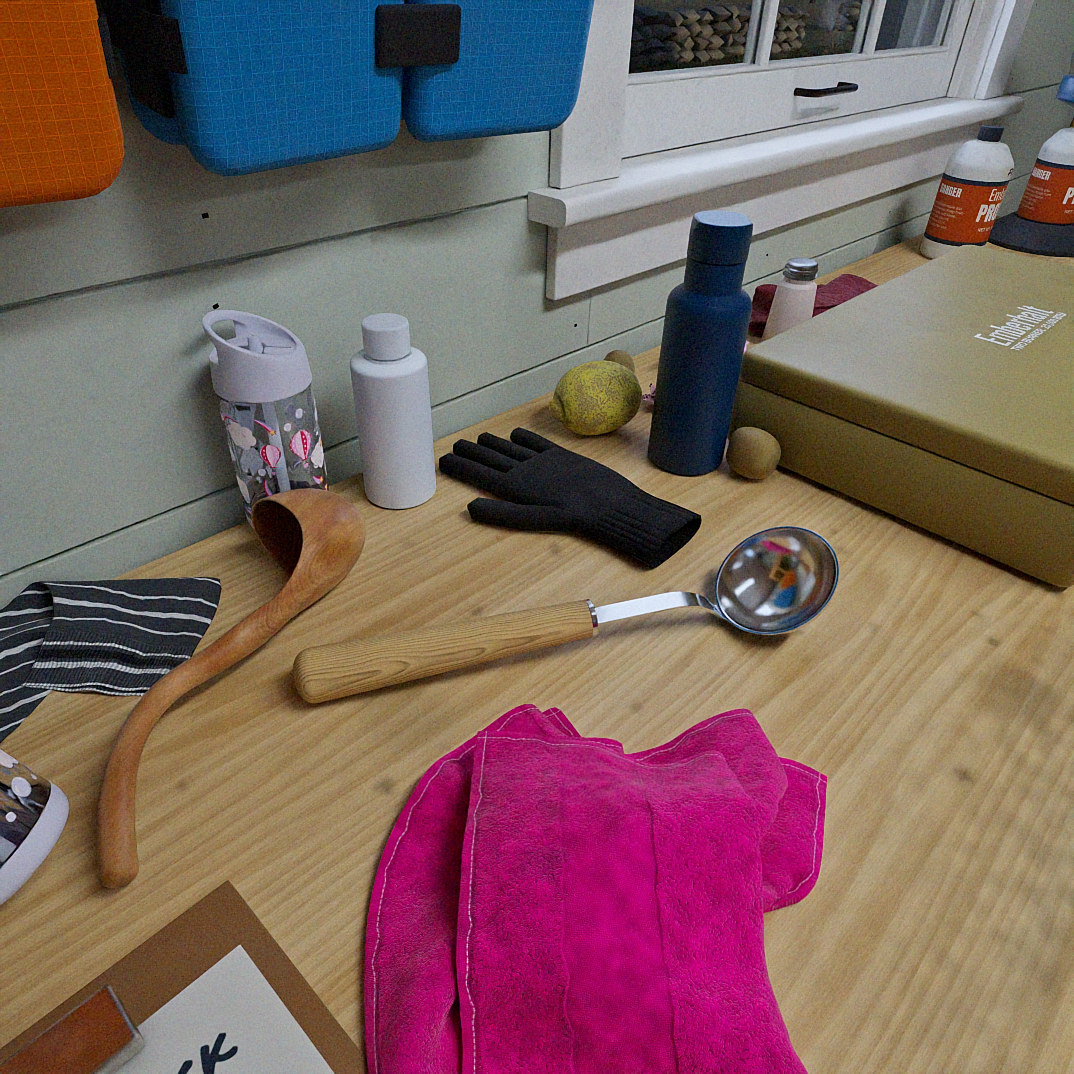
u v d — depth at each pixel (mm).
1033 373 684
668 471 732
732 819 373
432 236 690
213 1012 345
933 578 613
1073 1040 348
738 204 981
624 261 871
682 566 618
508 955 337
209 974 358
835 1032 348
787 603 569
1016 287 874
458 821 421
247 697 498
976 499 612
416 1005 330
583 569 612
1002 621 574
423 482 666
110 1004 338
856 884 405
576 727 484
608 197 754
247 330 584
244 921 379
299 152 483
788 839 413
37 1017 346
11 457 525
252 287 593
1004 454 583
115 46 435
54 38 362
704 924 347
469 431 789
